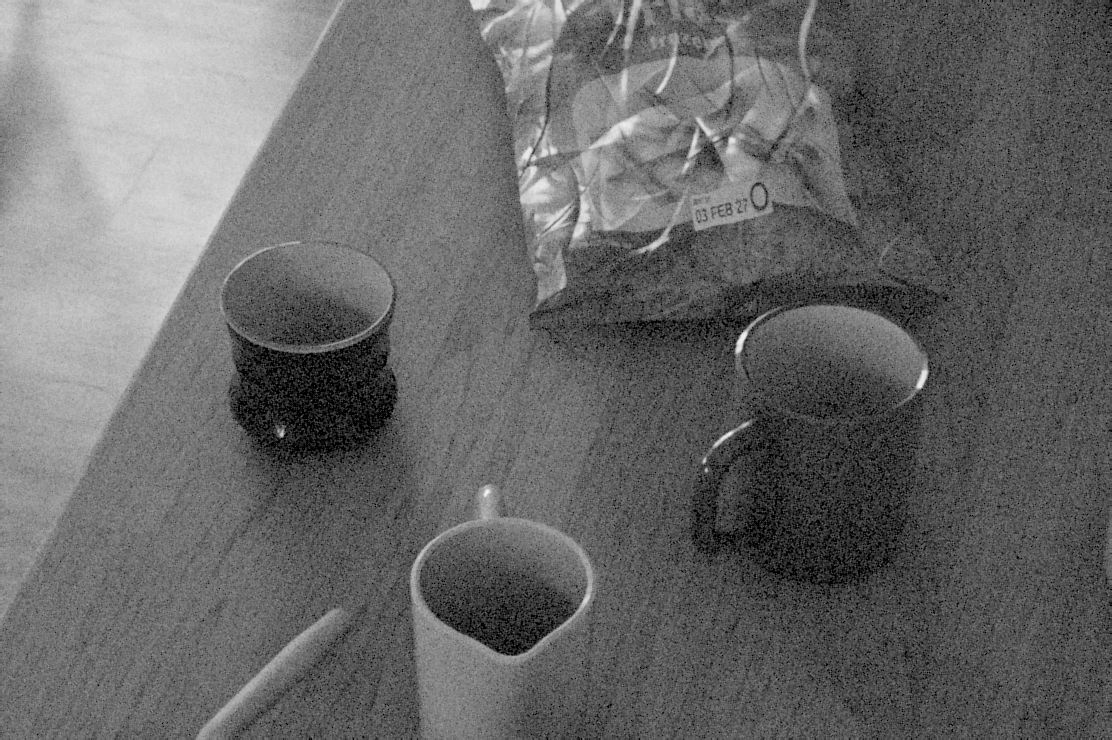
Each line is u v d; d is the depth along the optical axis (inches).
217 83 125.32
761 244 56.01
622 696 49.85
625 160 57.78
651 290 55.89
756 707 49.69
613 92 59.23
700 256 56.17
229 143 122.16
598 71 59.86
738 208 56.48
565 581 47.83
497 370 56.07
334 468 54.00
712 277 55.98
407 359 56.29
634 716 49.52
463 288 57.89
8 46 127.22
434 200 59.97
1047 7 65.33
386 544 52.53
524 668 45.52
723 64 60.09
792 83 59.66
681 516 53.13
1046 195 60.26
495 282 58.03
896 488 50.86
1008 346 56.72
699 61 60.17
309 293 54.95
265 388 53.19
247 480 53.74
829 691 49.98
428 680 47.02
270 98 124.54
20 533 104.87
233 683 50.00
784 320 51.63
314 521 52.96
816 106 59.07
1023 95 62.85
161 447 54.38
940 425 55.01
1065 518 53.18
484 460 54.19
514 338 56.77
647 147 57.79
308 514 53.09
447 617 48.40
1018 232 59.35
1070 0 65.55
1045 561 52.35
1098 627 51.15
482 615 48.83
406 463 54.12
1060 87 63.08
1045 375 56.09
